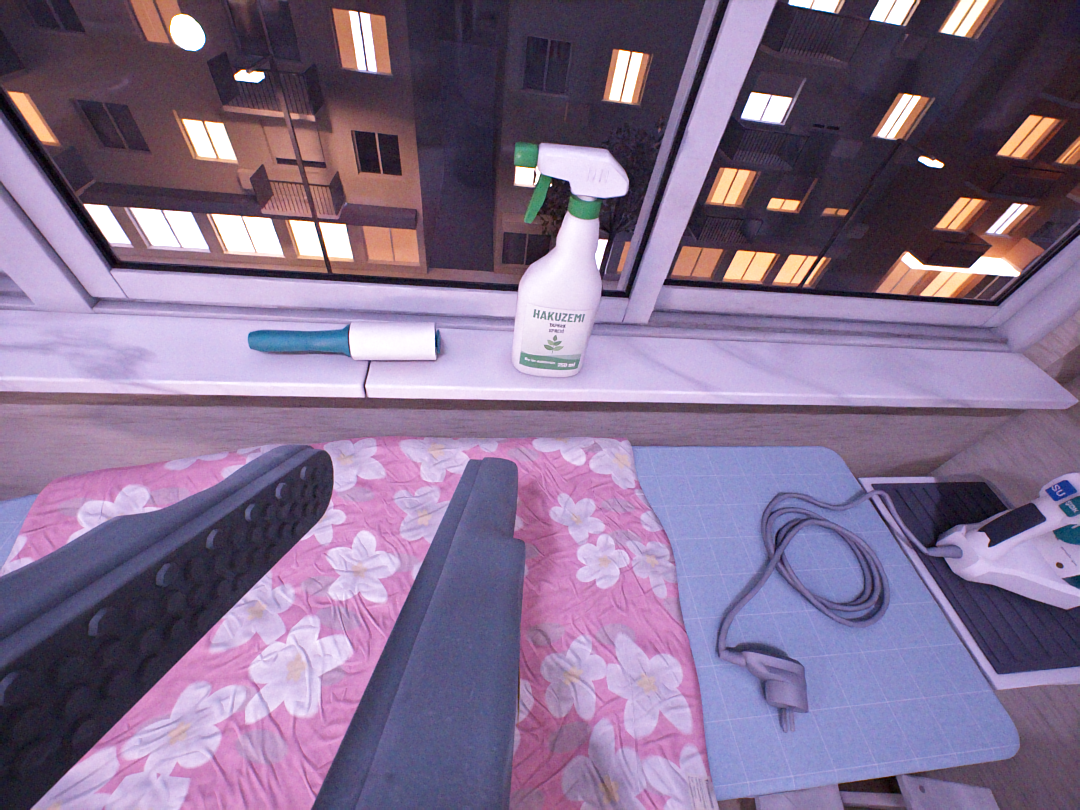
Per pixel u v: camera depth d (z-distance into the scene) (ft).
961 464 3.218
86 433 2.175
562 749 1.254
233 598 0.229
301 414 2.216
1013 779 2.875
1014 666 1.610
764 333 2.344
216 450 2.377
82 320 1.783
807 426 2.750
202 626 0.205
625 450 1.989
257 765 1.146
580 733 1.284
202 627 0.205
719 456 2.068
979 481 2.230
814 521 1.833
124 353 1.699
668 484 1.922
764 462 2.080
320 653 1.332
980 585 1.812
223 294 1.842
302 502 0.293
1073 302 2.325
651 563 1.665
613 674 1.399
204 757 1.144
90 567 0.169
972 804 2.510
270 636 1.344
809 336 2.383
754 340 2.321
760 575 1.694
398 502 1.693
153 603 0.180
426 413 2.302
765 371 2.158
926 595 1.732
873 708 1.436
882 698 1.460
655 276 1.976
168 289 1.801
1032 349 2.567
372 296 1.918
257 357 1.776
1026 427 2.844
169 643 0.189
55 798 1.054
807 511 1.897
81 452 2.283
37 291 1.722
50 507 1.504
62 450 2.257
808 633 1.571
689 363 2.121
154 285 1.781
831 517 1.921
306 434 2.343
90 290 1.772
